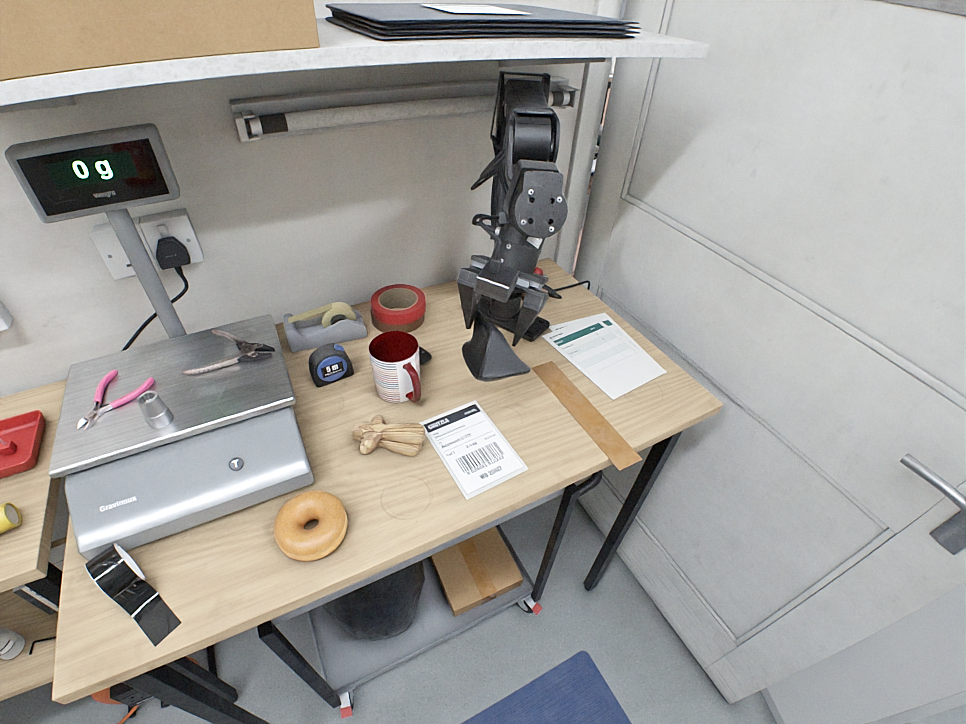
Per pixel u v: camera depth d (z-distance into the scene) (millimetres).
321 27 560
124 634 496
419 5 645
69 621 500
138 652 484
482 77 832
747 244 802
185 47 369
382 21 460
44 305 720
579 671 1254
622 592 1428
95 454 555
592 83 925
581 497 1633
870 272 635
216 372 674
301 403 775
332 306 865
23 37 313
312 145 772
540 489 669
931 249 559
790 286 753
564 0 806
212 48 379
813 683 1035
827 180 651
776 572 946
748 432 918
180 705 644
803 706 1067
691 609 1236
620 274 1116
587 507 1614
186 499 576
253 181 764
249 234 816
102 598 523
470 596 1251
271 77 681
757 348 836
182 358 694
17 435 691
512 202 534
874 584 743
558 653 1292
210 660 1215
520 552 1517
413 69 769
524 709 1183
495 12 540
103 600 522
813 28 599
